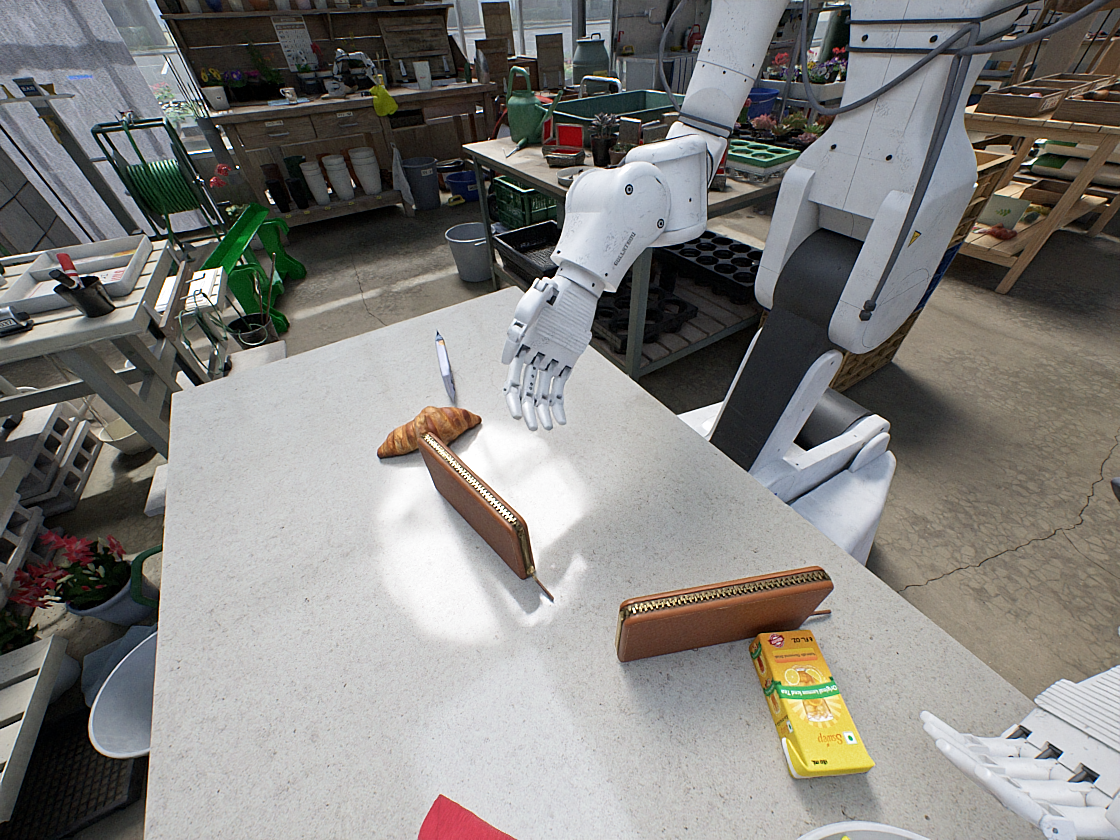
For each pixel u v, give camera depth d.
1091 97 1.990
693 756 0.380
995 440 1.571
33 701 0.810
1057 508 1.360
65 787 0.952
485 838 0.339
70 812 0.924
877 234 0.557
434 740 0.395
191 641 0.467
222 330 2.339
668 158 0.425
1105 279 2.371
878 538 1.308
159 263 1.138
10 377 2.091
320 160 3.261
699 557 0.514
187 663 0.451
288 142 2.858
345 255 3.017
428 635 0.462
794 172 0.623
